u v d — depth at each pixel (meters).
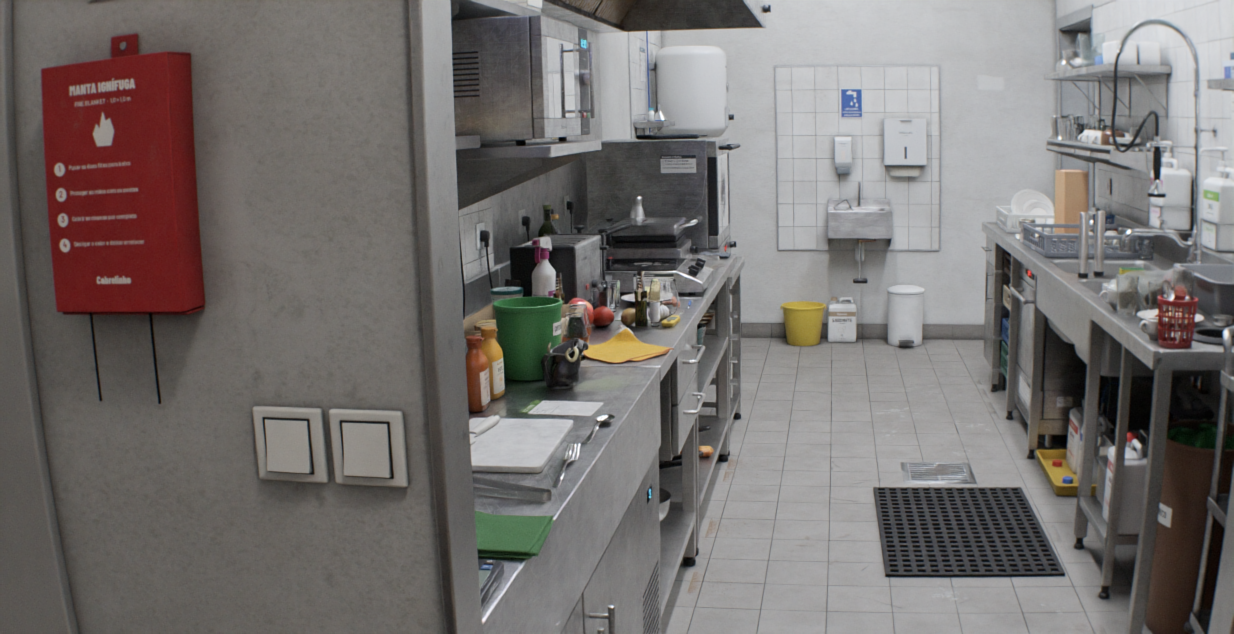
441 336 1.123
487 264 3.593
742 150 7.355
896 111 7.103
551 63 2.705
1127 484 3.211
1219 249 3.488
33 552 1.259
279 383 1.165
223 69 1.112
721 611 3.373
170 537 1.232
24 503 1.247
